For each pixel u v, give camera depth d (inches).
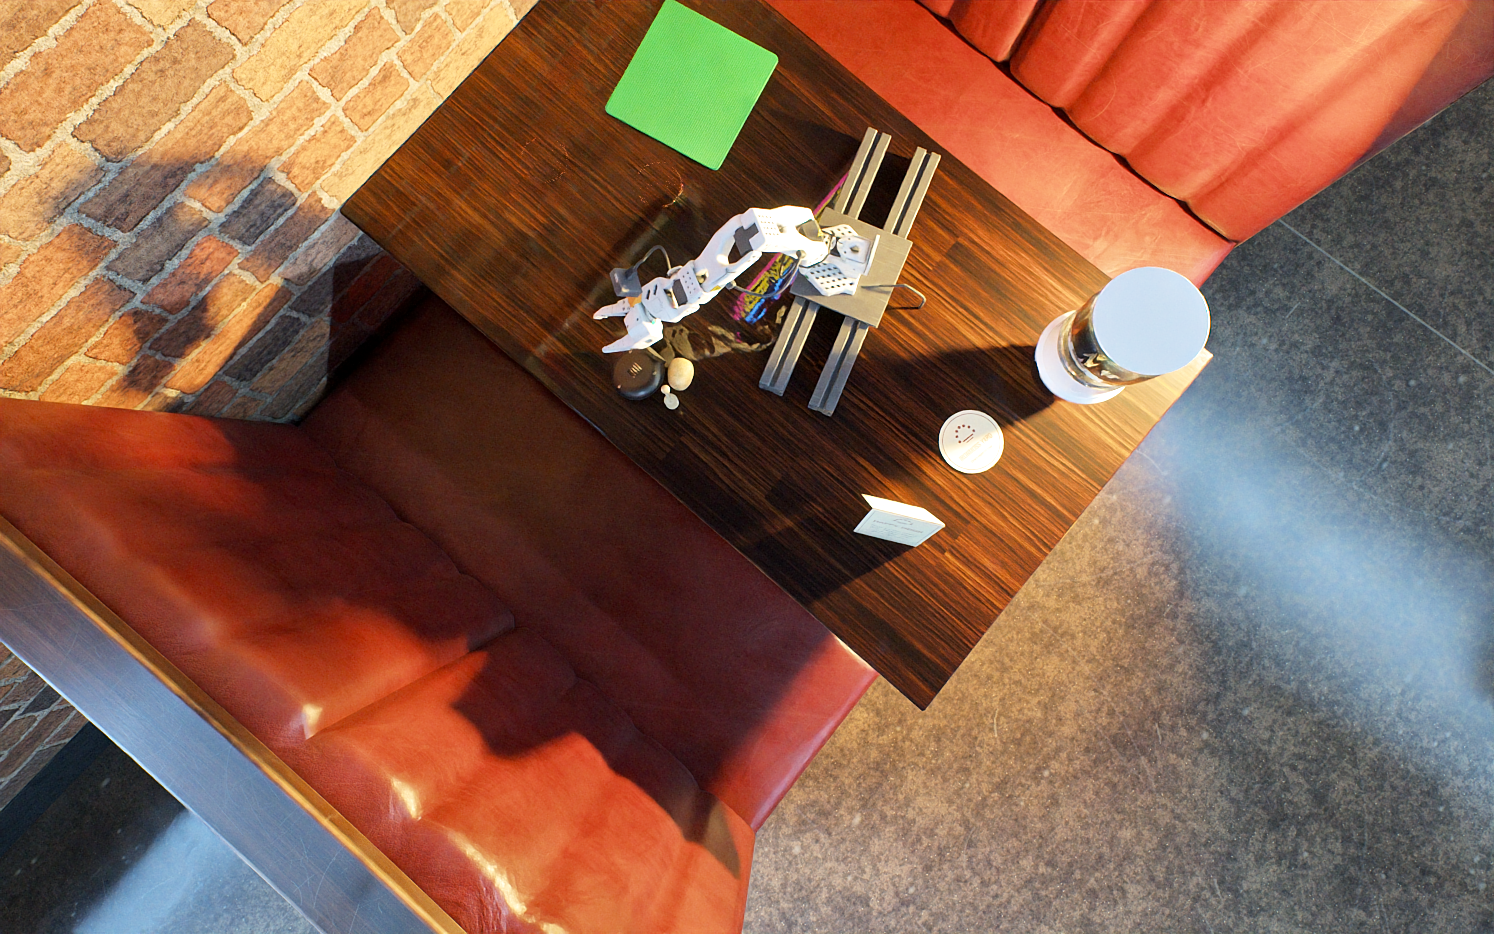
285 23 38.11
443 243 48.40
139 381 46.00
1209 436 77.93
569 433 59.12
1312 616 75.92
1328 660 75.44
